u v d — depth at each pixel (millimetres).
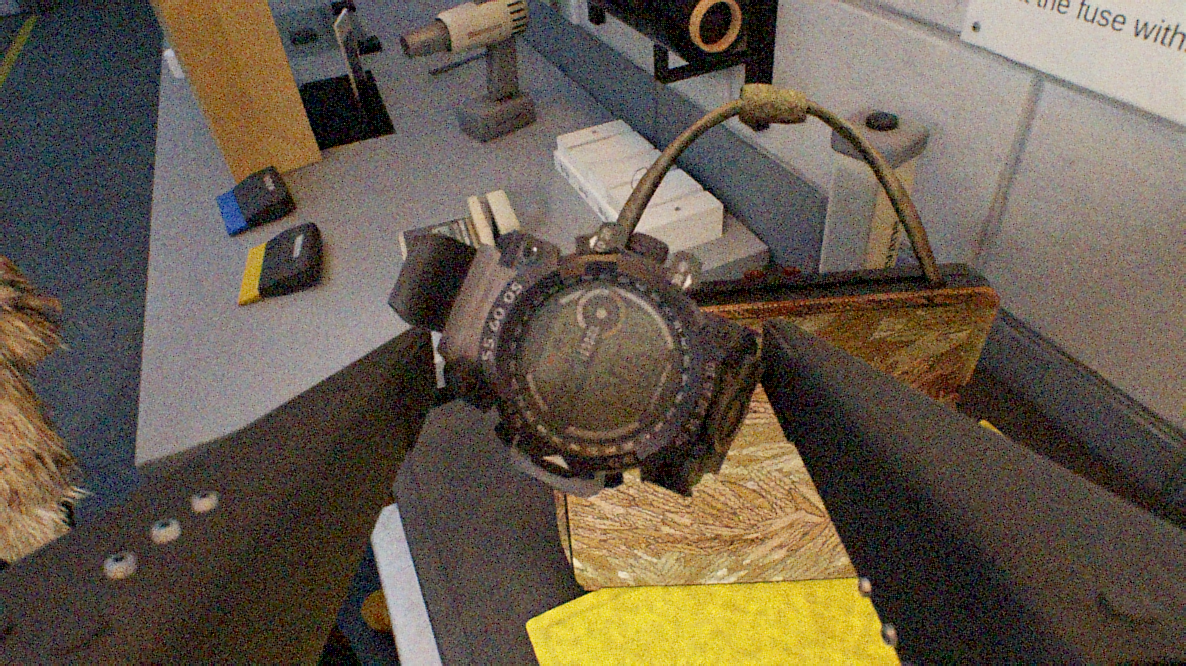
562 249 970
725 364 148
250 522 83
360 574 1396
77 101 4086
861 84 698
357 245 1018
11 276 1285
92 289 2622
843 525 115
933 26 599
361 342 855
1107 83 479
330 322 889
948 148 626
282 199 1075
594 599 494
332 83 1499
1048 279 576
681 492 147
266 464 97
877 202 485
